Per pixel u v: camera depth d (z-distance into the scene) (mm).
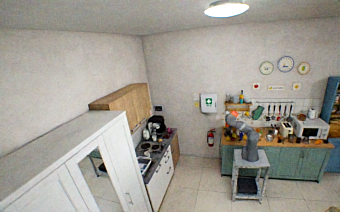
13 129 1042
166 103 3345
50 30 1297
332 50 2168
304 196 2270
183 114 3329
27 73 1134
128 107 2040
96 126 1313
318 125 2260
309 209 2064
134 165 1777
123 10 1100
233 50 2610
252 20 2189
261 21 2323
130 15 1282
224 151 2695
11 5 662
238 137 2726
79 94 1640
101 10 1012
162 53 2974
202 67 2868
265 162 2084
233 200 2396
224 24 2493
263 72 2584
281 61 2443
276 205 2219
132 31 2245
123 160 1585
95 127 1295
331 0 1167
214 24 2420
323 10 1577
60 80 1418
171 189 2802
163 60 3021
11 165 863
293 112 2675
